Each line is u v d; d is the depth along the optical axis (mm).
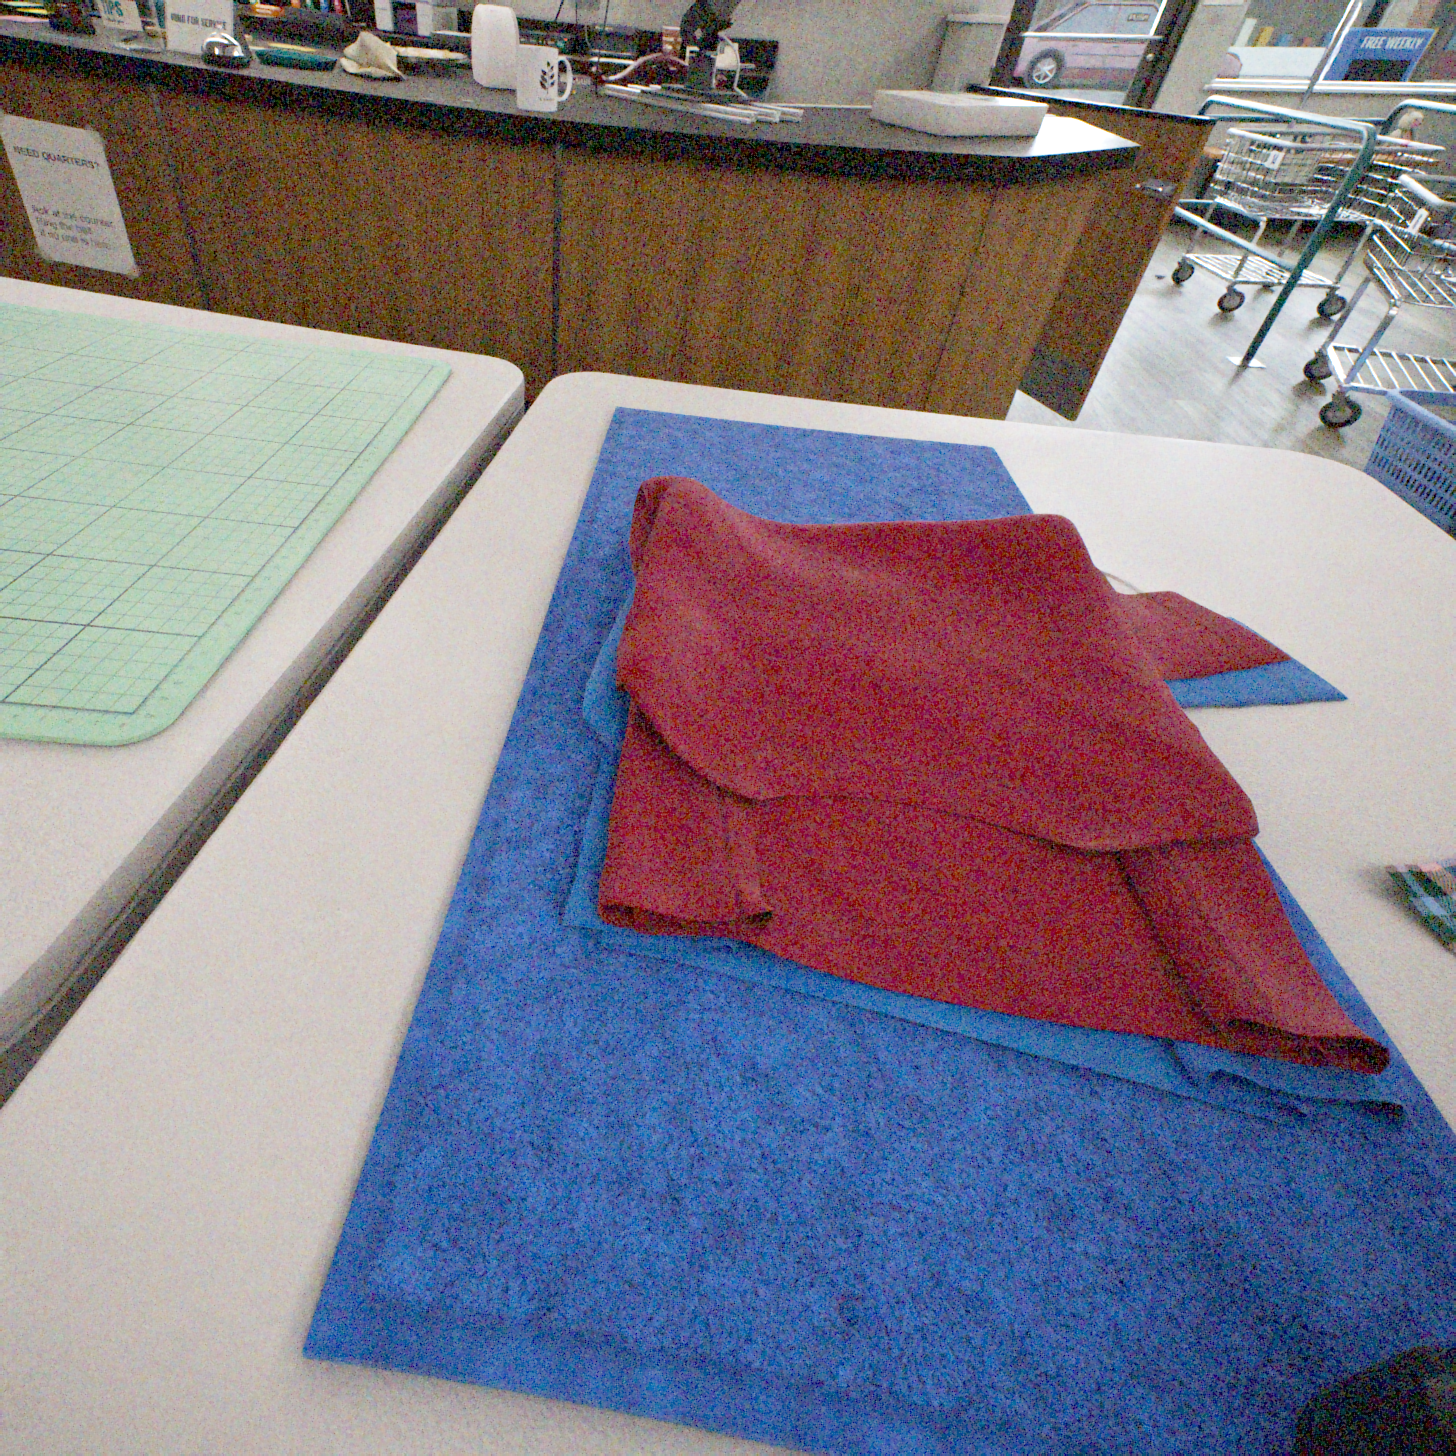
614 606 428
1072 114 2566
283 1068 244
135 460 519
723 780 317
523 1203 219
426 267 1806
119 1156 227
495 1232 214
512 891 287
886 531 467
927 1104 245
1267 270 4575
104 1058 245
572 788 326
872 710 359
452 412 627
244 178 1782
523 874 293
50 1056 245
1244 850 318
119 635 385
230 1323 202
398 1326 200
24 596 404
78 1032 250
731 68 3278
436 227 1757
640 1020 256
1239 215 5807
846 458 600
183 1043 248
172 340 688
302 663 394
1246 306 4299
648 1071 245
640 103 1919
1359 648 453
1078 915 293
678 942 270
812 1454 193
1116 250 2415
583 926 271
